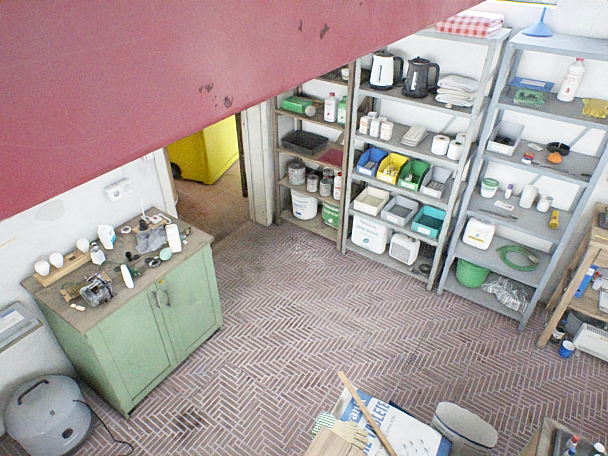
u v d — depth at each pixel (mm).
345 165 3148
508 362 2761
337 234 3691
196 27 163
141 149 161
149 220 2503
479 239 2957
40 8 116
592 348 2753
